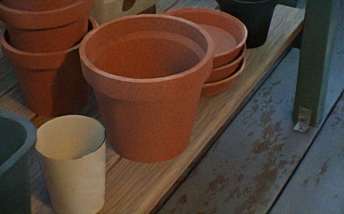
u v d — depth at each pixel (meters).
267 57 0.955
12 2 0.742
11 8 0.752
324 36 1.039
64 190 0.661
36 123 0.828
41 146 0.679
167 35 0.790
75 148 0.712
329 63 1.099
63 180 0.651
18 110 0.851
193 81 0.692
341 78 1.275
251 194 1.012
